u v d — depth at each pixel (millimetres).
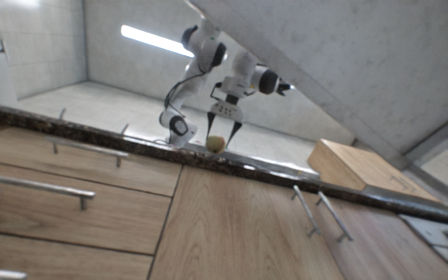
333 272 413
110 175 467
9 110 511
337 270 420
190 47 806
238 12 388
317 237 488
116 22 2168
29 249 293
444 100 488
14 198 352
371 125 522
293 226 497
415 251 552
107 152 477
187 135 956
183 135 945
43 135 521
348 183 1609
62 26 1886
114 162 510
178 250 357
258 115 2763
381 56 434
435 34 413
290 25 401
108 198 410
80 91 2128
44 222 332
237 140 2209
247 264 372
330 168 1857
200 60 841
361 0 381
